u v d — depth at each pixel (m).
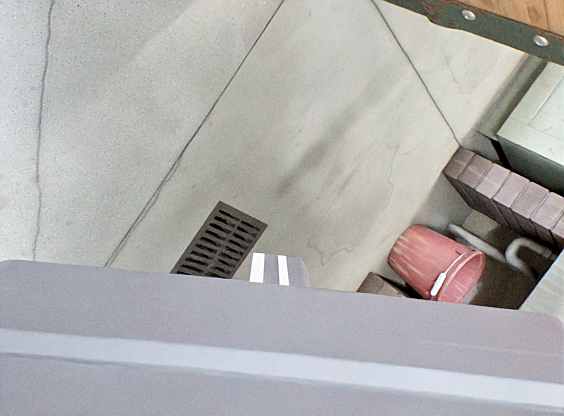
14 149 0.942
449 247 2.068
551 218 1.889
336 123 1.509
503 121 2.088
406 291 2.454
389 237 2.112
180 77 1.091
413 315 0.086
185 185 1.242
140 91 1.046
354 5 1.321
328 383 0.070
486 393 0.071
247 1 1.109
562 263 1.789
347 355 0.073
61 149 0.999
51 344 0.070
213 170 1.278
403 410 0.067
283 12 1.182
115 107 1.028
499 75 2.035
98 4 0.914
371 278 2.136
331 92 1.426
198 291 0.086
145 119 1.085
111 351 0.070
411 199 2.073
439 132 1.942
